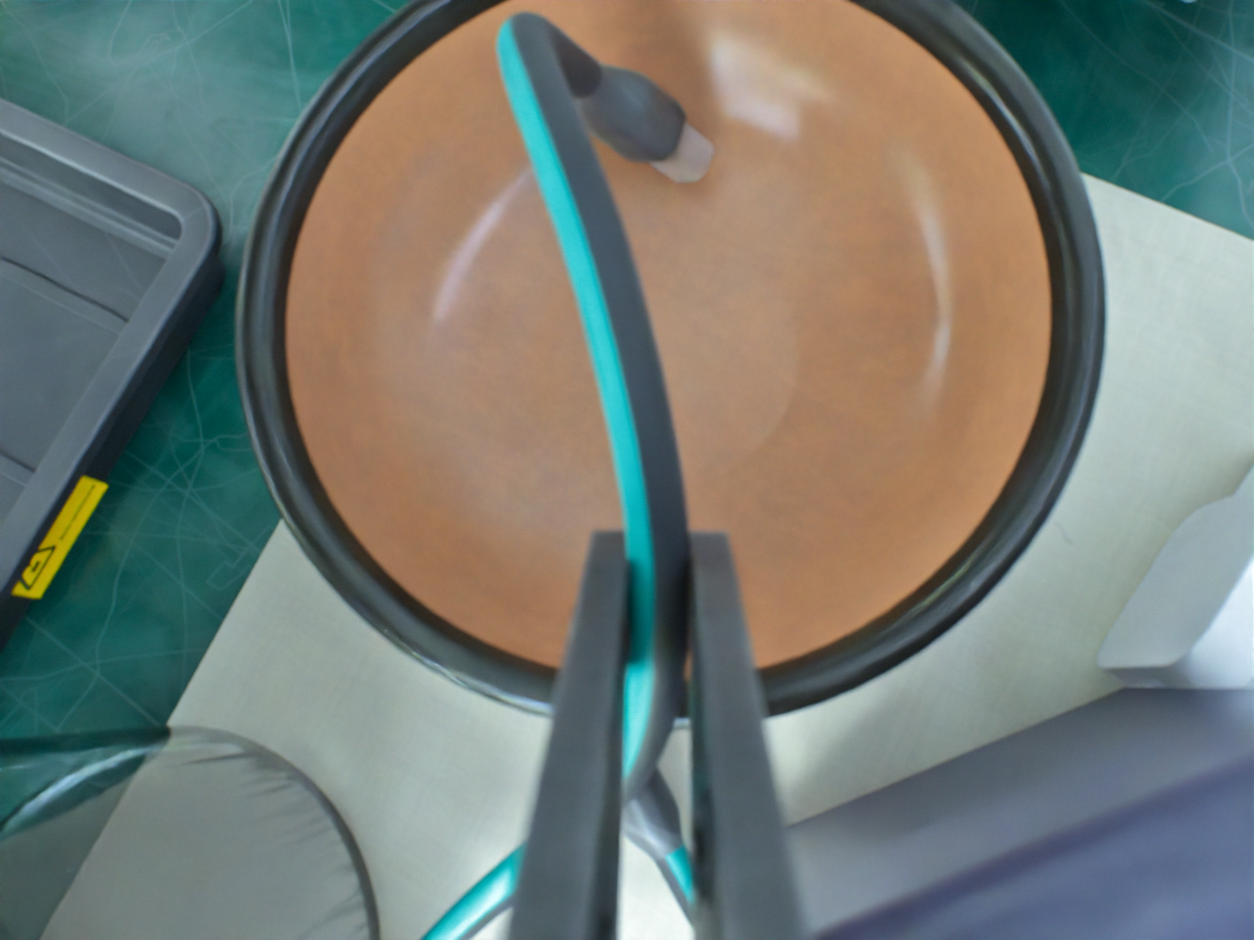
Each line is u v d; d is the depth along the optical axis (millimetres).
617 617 87
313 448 158
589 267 95
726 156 191
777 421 184
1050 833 111
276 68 243
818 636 147
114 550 219
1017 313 158
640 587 103
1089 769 132
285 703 207
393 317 183
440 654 143
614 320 95
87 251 232
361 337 177
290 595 212
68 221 234
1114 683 193
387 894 197
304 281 167
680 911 191
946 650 197
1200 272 209
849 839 150
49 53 251
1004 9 228
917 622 138
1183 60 222
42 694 213
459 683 143
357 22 244
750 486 180
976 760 171
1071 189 150
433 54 173
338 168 170
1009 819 124
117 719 211
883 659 137
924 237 176
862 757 194
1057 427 142
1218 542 173
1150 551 198
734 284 192
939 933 103
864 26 167
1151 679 172
